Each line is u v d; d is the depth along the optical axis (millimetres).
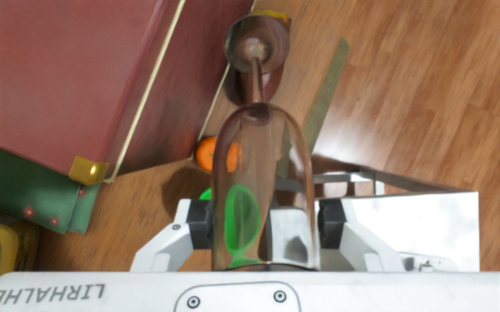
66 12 198
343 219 148
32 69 200
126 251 557
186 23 256
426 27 1268
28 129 202
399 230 643
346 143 1293
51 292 114
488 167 1300
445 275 116
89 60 200
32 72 200
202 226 151
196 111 430
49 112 202
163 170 550
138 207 553
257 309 107
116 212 553
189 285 114
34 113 202
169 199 553
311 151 832
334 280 115
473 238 644
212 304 109
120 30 199
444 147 1295
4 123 202
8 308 110
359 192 1304
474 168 1300
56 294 113
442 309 105
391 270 126
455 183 1304
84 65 200
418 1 1262
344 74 1277
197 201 160
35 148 203
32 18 198
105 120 202
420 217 641
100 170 207
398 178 919
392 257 130
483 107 1287
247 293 112
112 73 200
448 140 1294
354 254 147
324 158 1296
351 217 149
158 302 110
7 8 198
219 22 357
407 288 111
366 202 639
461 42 1272
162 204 553
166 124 316
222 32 391
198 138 533
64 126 202
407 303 107
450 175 1302
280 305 108
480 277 114
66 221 524
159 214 554
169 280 117
